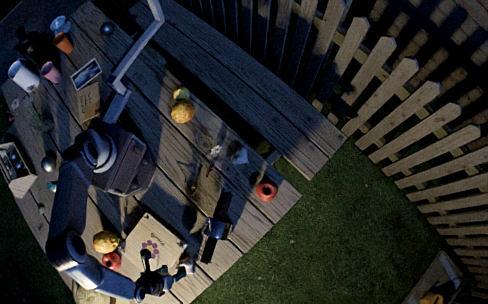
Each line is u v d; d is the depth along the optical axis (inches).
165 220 37.52
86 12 47.92
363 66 43.54
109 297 42.62
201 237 36.87
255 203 37.84
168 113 41.33
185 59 56.12
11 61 80.46
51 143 40.83
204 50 57.30
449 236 61.28
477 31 40.74
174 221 37.46
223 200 31.94
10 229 64.53
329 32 43.55
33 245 63.45
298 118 52.29
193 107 38.26
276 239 63.47
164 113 41.35
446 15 45.55
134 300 22.42
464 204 43.81
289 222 64.35
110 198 38.39
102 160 29.16
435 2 45.25
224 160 39.37
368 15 71.03
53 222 16.89
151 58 43.92
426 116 40.00
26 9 87.97
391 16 59.63
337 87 72.53
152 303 34.57
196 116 41.08
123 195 35.35
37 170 51.15
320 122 52.01
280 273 61.44
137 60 43.95
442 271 57.26
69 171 20.97
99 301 40.46
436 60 57.73
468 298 55.71
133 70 43.48
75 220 18.36
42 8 86.73
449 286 55.96
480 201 38.70
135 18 59.82
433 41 54.29
